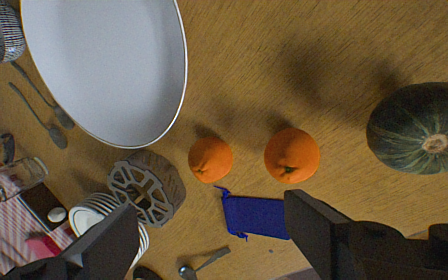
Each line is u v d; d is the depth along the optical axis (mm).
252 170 270
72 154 419
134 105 288
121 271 73
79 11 256
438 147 137
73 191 487
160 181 285
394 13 158
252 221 305
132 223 86
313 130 219
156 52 240
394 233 51
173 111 246
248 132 249
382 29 165
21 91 392
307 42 188
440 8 146
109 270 65
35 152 476
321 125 214
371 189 223
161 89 257
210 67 232
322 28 179
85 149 394
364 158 212
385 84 179
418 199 209
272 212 285
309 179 245
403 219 223
